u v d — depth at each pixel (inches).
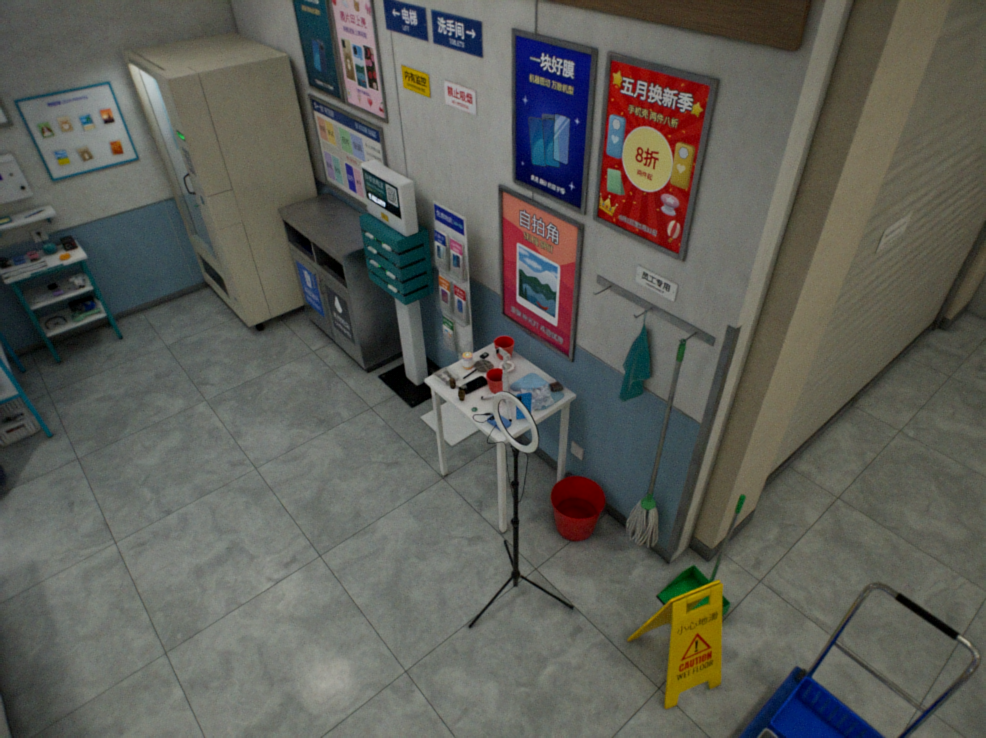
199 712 106.06
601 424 124.70
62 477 145.95
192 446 153.32
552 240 111.40
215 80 146.23
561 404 121.47
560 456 134.59
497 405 94.72
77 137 164.22
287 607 120.82
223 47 160.79
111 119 167.14
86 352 182.11
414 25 114.84
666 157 85.38
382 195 134.73
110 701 107.40
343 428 157.74
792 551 129.51
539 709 106.27
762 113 72.86
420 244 138.64
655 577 125.26
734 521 106.76
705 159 81.26
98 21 155.52
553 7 89.20
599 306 109.83
